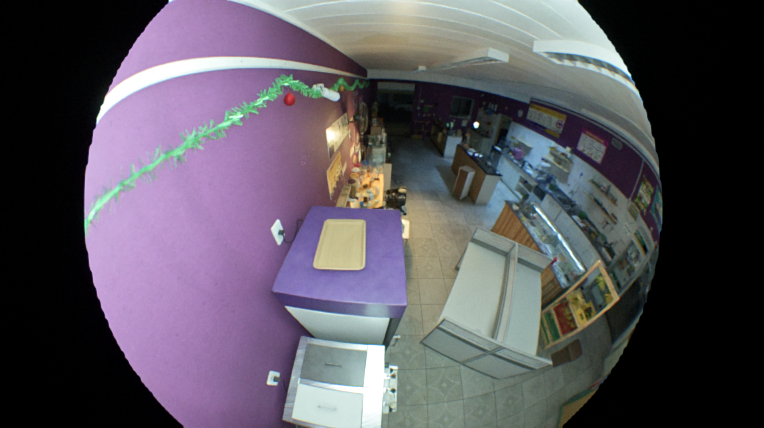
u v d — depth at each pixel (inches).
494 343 45.52
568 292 59.20
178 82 9.76
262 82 23.77
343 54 71.19
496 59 42.54
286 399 25.56
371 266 33.10
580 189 112.94
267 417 19.28
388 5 22.53
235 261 21.83
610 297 32.91
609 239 75.54
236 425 10.98
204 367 11.92
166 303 9.95
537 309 61.59
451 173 234.52
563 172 134.86
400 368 70.40
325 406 25.33
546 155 158.69
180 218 13.13
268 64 23.18
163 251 10.76
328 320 34.97
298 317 36.19
